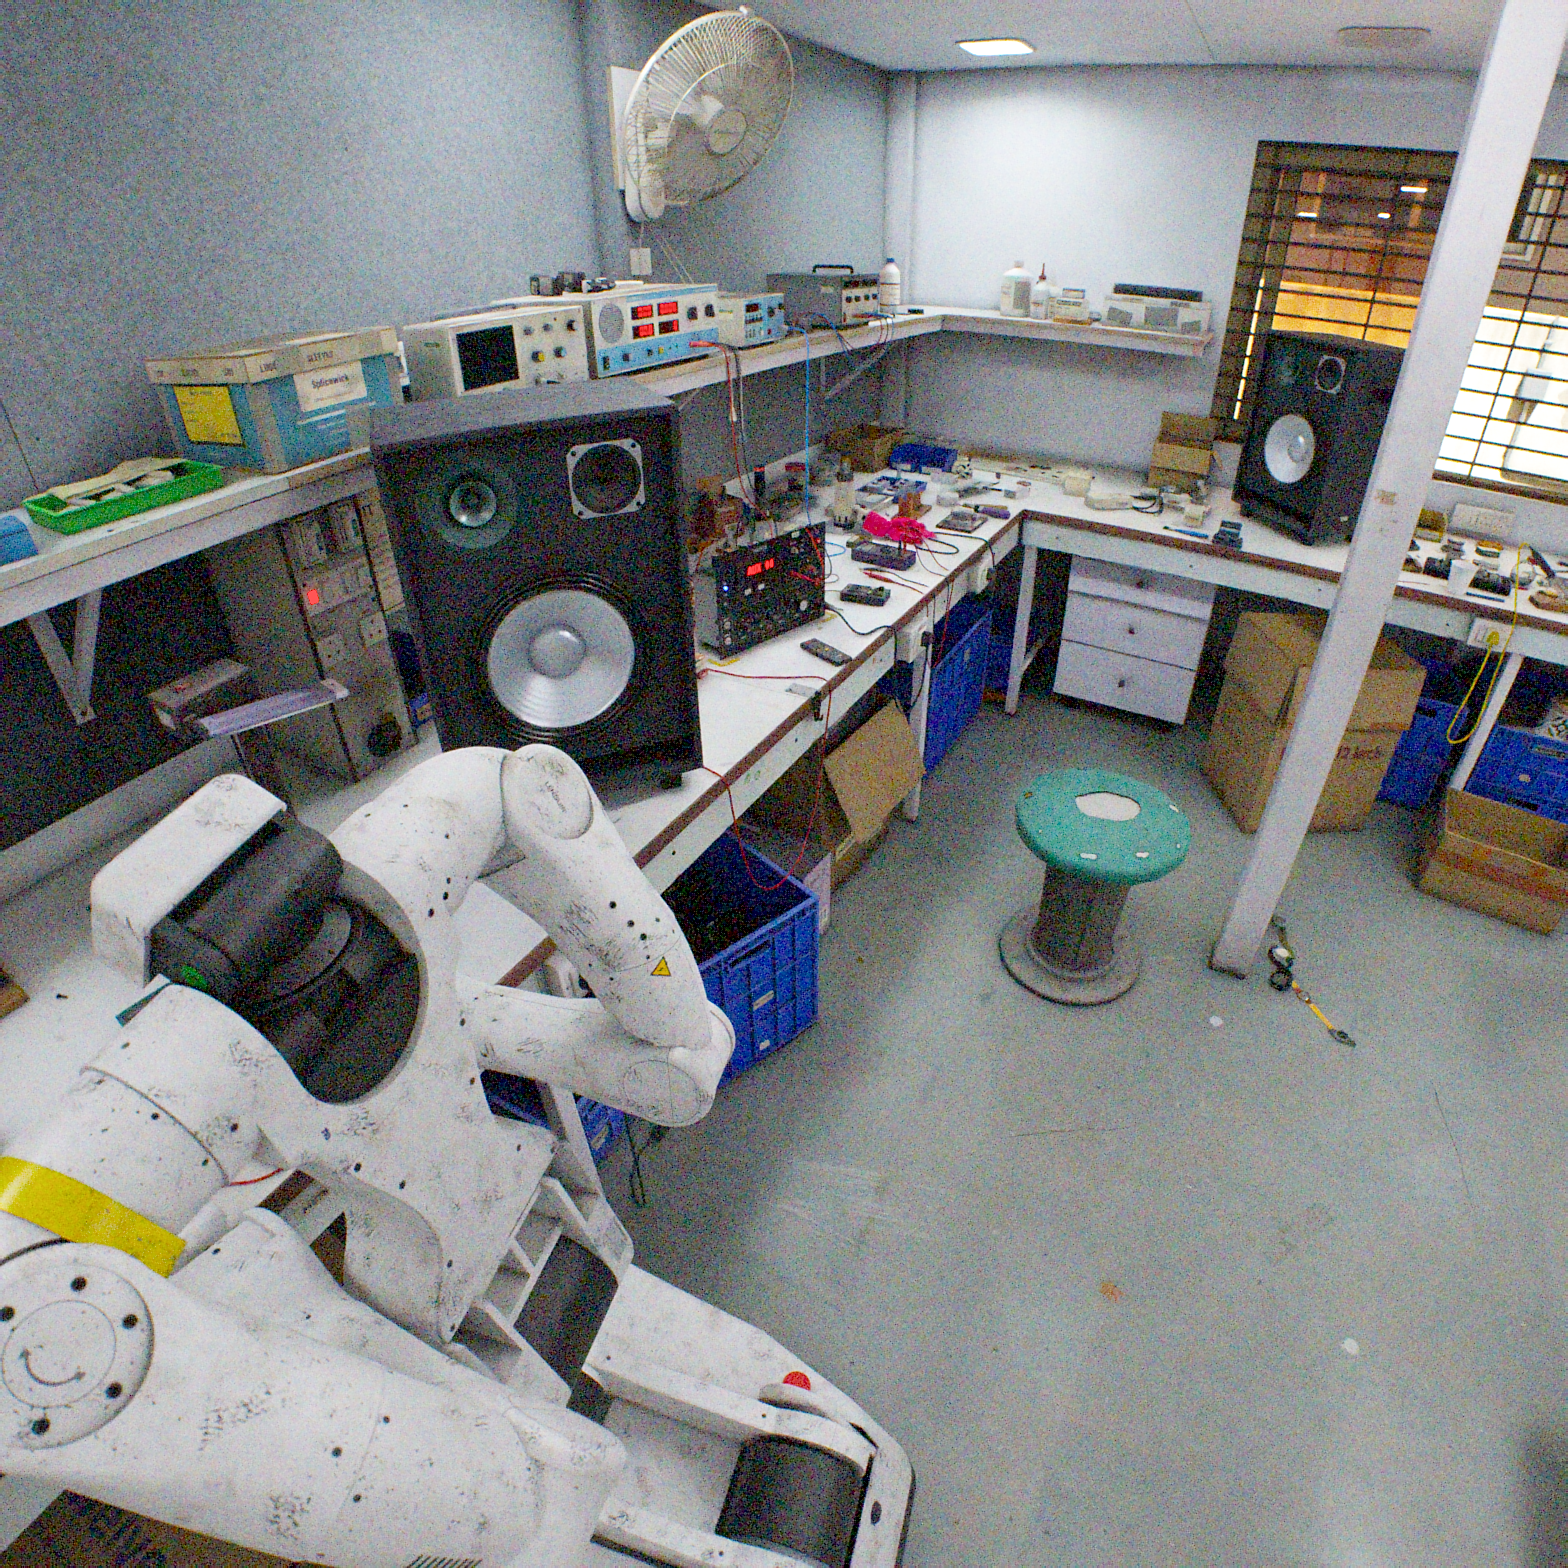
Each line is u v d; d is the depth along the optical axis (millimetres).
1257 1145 1791
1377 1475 1234
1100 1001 2148
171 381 1172
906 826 2785
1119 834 1954
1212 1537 1185
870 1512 1039
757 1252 1633
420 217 1572
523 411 1126
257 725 1126
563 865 661
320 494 1225
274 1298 519
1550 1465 1213
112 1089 380
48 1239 328
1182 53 2394
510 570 1178
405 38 1405
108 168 1085
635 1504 902
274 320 1391
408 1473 353
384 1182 521
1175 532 2716
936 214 3210
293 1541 322
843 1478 947
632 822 1428
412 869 552
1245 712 2704
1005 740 3212
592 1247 749
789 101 1790
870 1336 1490
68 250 1078
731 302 2020
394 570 1803
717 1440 1055
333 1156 482
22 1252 327
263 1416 331
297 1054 477
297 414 1169
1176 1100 1904
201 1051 409
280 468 1171
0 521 914
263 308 1366
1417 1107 1840
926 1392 1403
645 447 1165
